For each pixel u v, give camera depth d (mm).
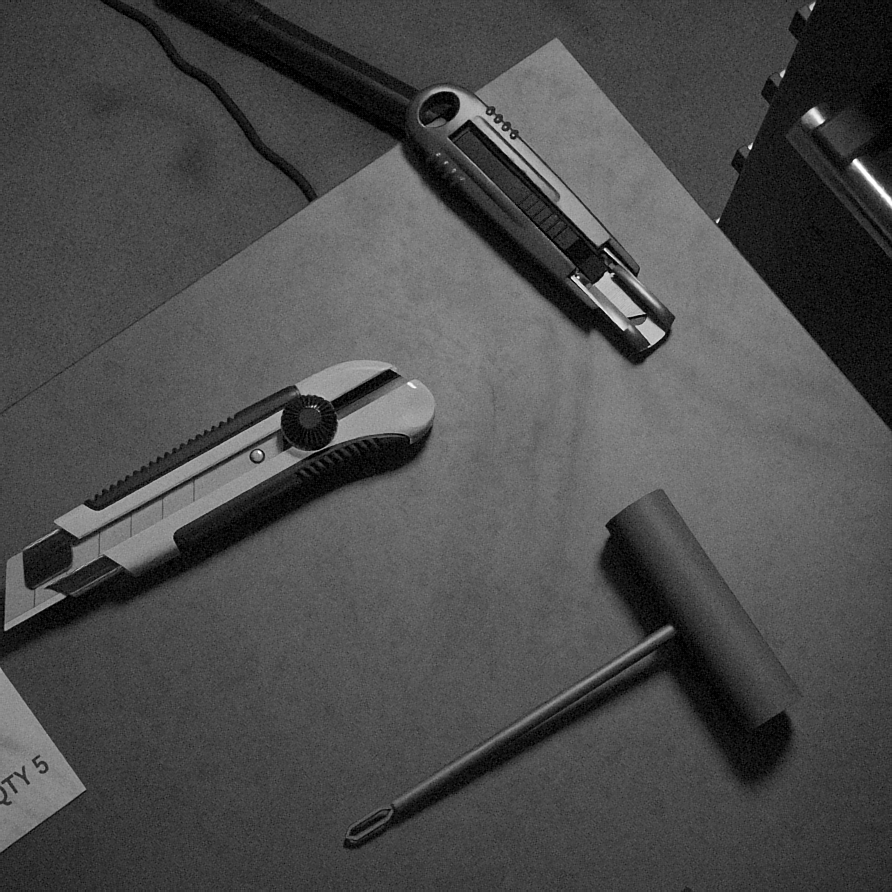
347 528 797
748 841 768
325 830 763
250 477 785
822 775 776
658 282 832
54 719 772
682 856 765
